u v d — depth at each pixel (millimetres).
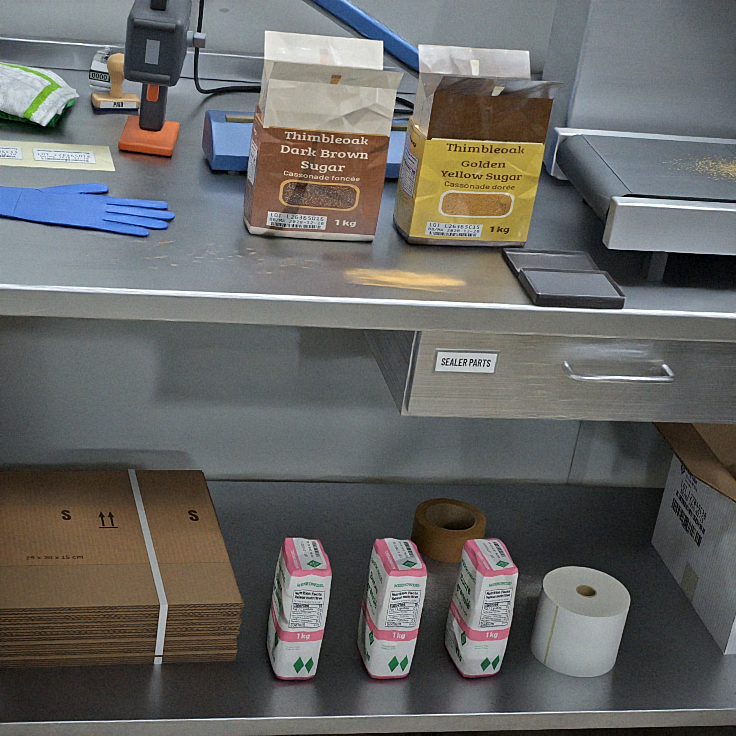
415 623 2419
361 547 2746
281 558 2389
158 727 2315
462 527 2813
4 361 2770
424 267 2096
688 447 2592
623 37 2315
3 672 2350
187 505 2600
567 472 3092
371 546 2753
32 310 1912
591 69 2326
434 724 2410
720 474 2582
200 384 2861
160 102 2313
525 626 2619
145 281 1951
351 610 2592
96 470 2651
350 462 2990
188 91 2536
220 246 2065
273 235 2112
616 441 3083
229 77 2600
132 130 2325
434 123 2082
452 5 2648
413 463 3017
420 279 2062
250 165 2100
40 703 2305
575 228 2277
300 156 2066
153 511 2573
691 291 2147
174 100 2493
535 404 2145
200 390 2866
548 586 2532
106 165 2236
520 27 2687
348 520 2810
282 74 2014
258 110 2113
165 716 2318
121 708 2319
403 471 3020
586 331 2070
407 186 2142
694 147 2318
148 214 2108
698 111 2388
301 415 2927
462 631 2466
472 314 2027
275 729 2357
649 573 2799
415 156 2117
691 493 2744
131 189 2180
